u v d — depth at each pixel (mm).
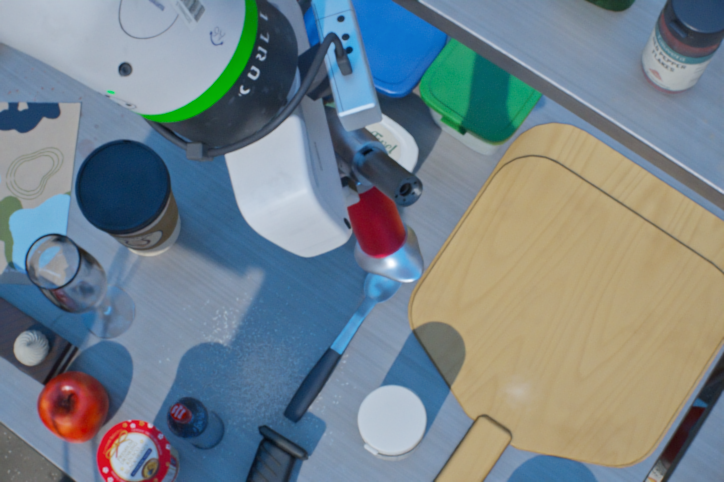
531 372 1183
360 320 1193
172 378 1195
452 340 1193
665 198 1236
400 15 1238
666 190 1238
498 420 1170
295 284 1220
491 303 1203
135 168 1106
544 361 1186
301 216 727
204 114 675
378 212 879
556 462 1165
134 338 1207
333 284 1220
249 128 704
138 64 610
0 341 1167
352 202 833
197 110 666
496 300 1204
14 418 1186
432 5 833
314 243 756
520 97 1189
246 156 738
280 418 1182
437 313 1201
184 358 1201
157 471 1061
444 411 1182
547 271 1211
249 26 659
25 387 1195
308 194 716
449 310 1202
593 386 1178
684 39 726
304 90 688
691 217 1230
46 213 1245
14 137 1270
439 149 1258
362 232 895
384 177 779
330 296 1216
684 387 1175
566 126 1260
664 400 1172
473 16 830
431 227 1235
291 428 1179
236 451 1174
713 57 819
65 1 560
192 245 1234
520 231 1224
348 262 1226
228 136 706
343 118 727
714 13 713
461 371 1184
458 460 1152
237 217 1241
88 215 1092
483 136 1176
